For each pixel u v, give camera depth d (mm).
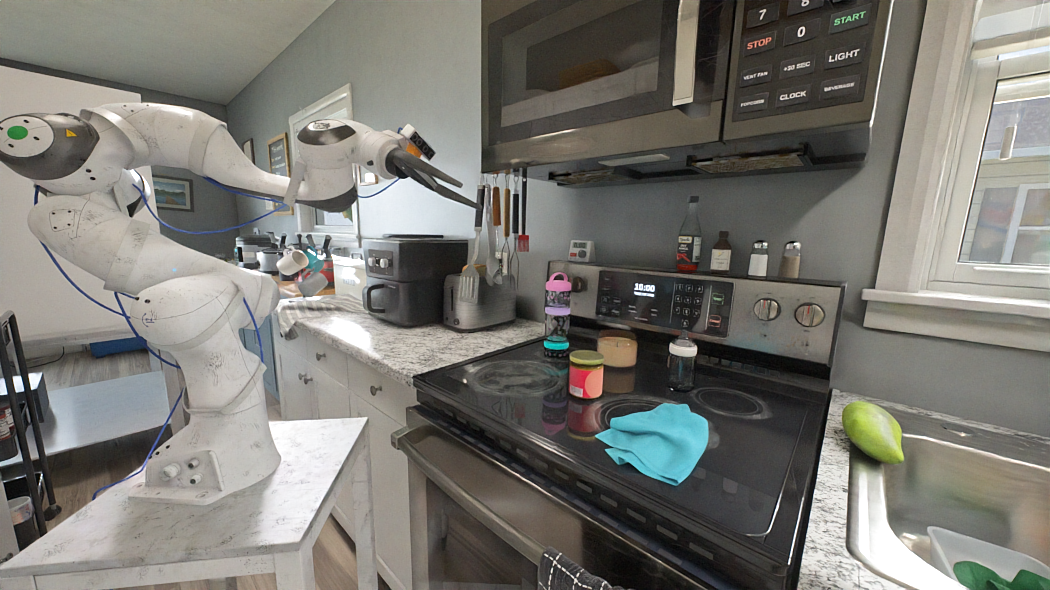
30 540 1491
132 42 2853
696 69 574
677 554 499
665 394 821
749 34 554
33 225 591
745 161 753
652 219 1117
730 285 873
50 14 2492
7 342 1409
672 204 1073
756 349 844
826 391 806
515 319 1444
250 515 613
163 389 2343
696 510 476
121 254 595
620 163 827
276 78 3099
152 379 2490
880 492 515
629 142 696
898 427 611
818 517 470
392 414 1064
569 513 579
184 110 677
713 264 942
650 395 815
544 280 1423
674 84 587
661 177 986
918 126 729
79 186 619
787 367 842
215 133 698
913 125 734
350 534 1404
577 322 1209
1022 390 690
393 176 829
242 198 4267
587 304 1138
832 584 385
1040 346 664
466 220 1688
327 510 679
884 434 585
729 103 583
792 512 475
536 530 633
